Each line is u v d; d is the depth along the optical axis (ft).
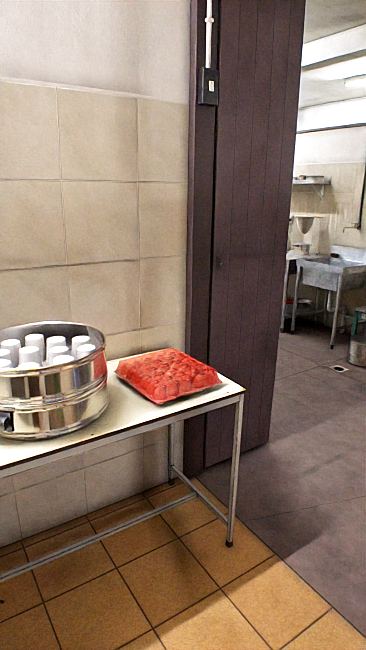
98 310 5.324
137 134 4.949
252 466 7.316
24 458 3.497
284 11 5.423
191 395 4.659
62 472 5.701
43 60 4.169
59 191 4.635
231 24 5.051
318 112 23.222
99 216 4.979
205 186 5.518
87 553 5.449
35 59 4.125
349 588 4.957
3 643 4.238
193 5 4.778
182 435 6.789
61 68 4.287
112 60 4.550
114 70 4.595
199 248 5.749
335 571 5.203
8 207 4.385
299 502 6.442
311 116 23.671
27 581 4.998
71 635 4.364
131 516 6.122
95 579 5.065
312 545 5.619
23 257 4.621
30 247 4.633
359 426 8.610
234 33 5.111
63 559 5.342
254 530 5.887
